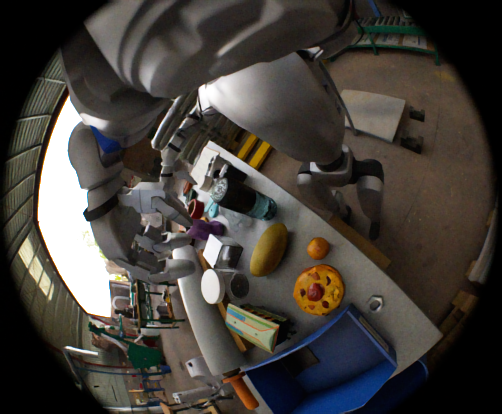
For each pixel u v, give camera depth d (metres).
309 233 0.316
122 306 9.655
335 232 0.274
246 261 0.424
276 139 0.291
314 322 0.234
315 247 0.261
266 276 0.358
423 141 0.561
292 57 0.118
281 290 0.317
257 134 0.299
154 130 5.666
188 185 0.920
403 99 0.668
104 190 0.101
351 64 1.128
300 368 0.187
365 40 0.777
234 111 0.235
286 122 0.220
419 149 0.563
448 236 0.362
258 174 0.496
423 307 0.357
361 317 0.165
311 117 0.199
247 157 2.123
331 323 0.165
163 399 2.246
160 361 2.414
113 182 0.115
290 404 0.116
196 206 0.681
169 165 0.449
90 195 0.093
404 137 0.629
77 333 3.419
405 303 0.126
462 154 0.278
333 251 0.265
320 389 0.136
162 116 5.541
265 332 0.214
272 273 0.351
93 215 0.091
